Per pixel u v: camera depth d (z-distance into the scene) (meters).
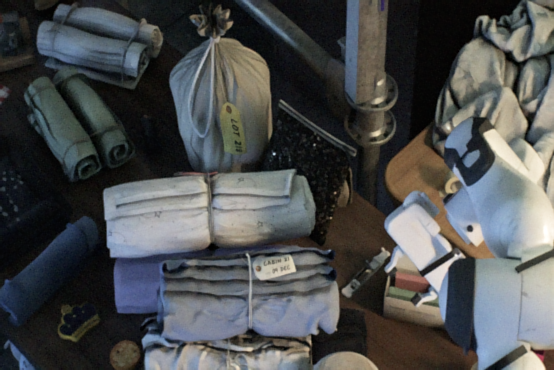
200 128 2.515
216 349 2.163
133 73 2.772
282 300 2.128
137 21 2.957
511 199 1.653
